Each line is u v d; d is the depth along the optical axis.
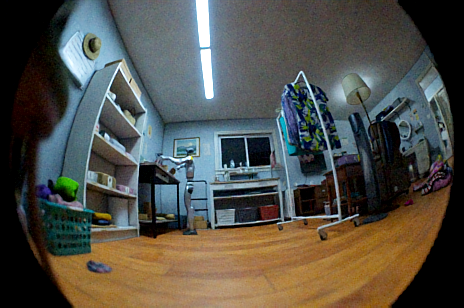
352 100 1.617
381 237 0.498
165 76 2.543
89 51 0.982
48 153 0.661
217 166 3.661
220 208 3.359
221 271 0.653
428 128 1.504
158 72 2.421
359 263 0.372
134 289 0.341
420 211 0.432
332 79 2.717
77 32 0.693
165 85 2.755
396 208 0.857
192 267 0.705
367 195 1.019
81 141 0.906
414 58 1.329
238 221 3.274
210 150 3.797
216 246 1.289
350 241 0.680
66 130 0.895
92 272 0.335
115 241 1.019
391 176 1.229
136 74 2.287
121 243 1.004
